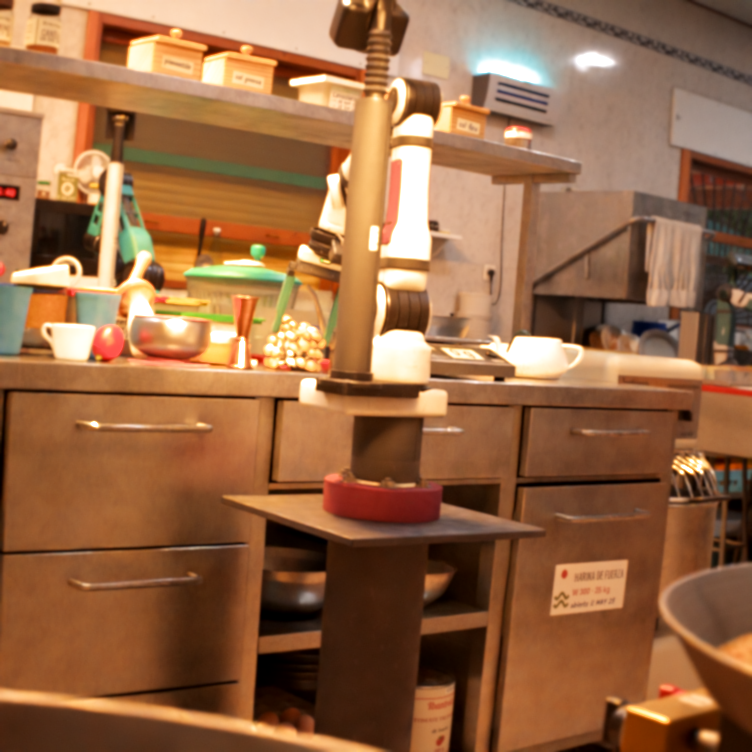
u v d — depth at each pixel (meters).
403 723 1.817
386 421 1.790
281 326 2.102
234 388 1.939
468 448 2.271
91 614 1.819
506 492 2.371
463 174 6.721
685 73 7.862
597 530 2.519
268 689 2.450
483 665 2.379
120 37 5.479
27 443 1.733
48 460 1.756
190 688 1.942
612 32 7.387
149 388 1.845
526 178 3.025
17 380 1.710
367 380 1.726
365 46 1.754
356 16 1.721
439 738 2.348
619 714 0.948
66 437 1.771
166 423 1.874
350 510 1.773
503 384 2.305
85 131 5.297
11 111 4.146
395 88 1.796
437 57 6.525
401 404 1.775
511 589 2.388
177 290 5.686
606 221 6.574
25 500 1.738
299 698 2.401
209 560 1.943
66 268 1.913
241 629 1.992
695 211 6.795
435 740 2.342
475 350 2.369
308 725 2.168
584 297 7.160
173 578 1.861
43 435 1.748
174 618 1.911
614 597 2.575
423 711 2.326
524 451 2.376
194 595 1.931
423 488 1.803
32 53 2.056
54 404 1.755
